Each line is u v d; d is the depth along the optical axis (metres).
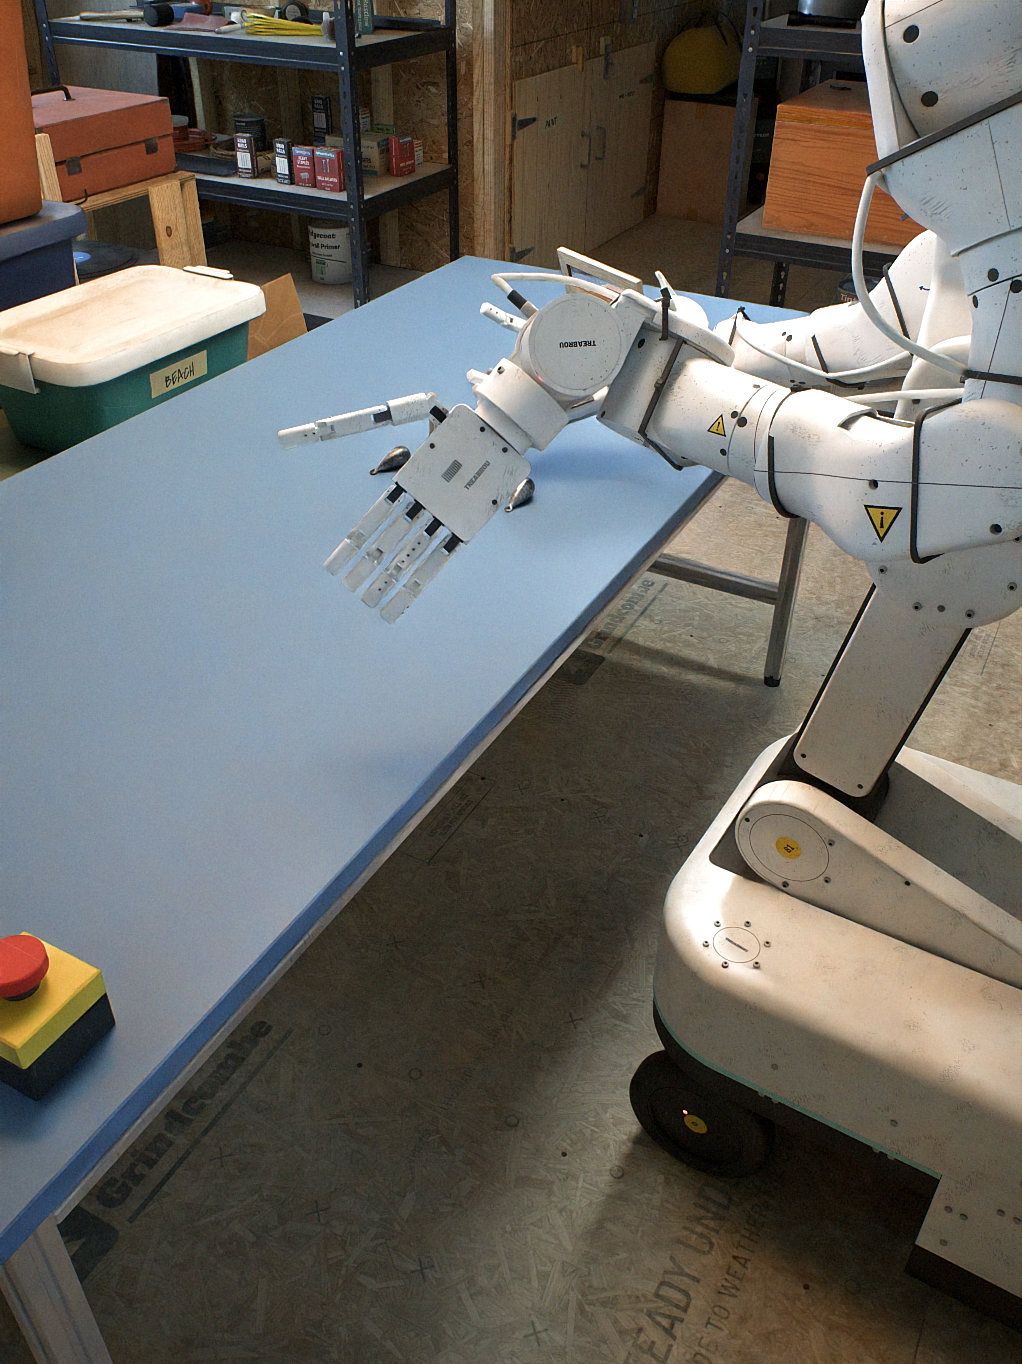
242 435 1.517
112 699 1.048
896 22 0.709
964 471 0.727
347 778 0.962
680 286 4.431
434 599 1.192
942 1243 1.253
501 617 1.165
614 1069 1.590
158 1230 1.400
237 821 0.919
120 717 1.027
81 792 0.945
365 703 1.046
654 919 1.813
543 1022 1.653
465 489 0.925
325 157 3.638
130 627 1.144
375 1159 1.478
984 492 0.723
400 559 0.940
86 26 3.719
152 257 2.834
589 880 1.880
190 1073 0.789
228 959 0.805
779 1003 1.219
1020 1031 1.186
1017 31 0.671
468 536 0.932
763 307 1.960
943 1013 1.203
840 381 1.271
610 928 1.797
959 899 1.236
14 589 1.200
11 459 1.794
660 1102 1.433
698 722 2.223
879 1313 1.328
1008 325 0.705
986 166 0.684
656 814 2.010
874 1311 1.330
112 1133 0.711
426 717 1.031
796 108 3.040
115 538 1.290
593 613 1.205
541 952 1.757
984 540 0.734
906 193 0.715
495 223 4.089
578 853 1.931
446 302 1.966
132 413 1.763
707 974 1.255
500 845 1.944
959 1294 1.288
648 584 2.636
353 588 0.944
